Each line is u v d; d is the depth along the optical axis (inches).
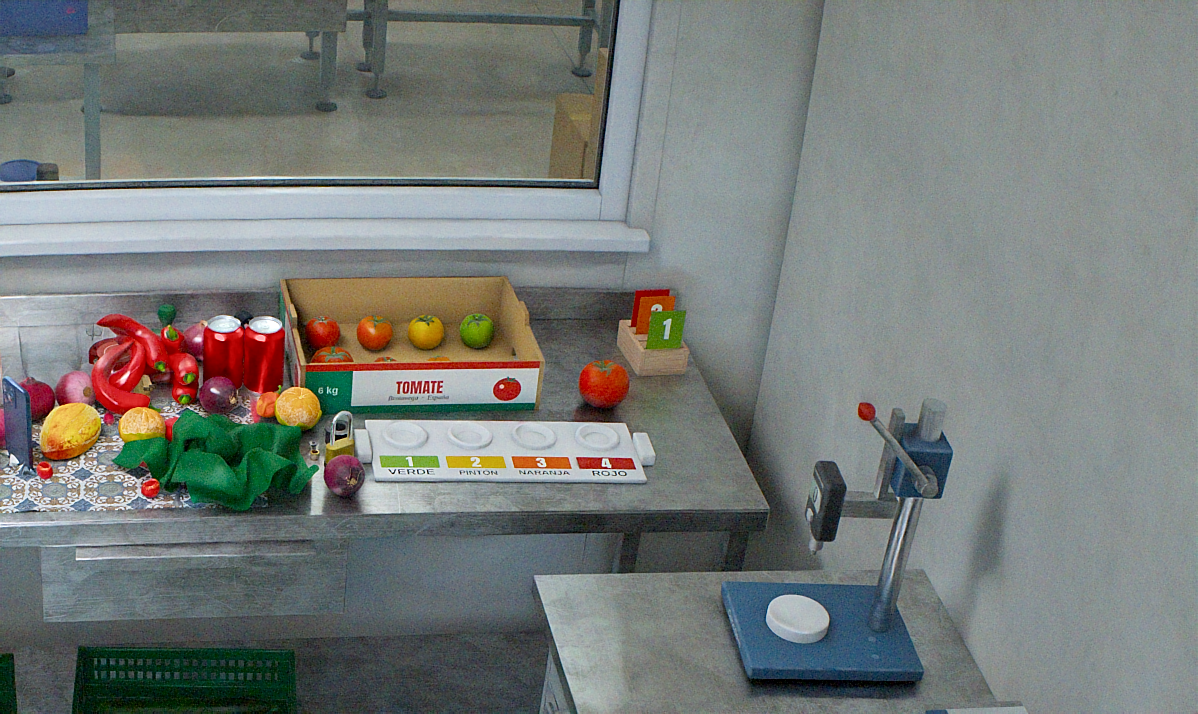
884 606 102.90
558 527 115.74
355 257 130.02
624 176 128.34
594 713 99.82
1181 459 80.26
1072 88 87.06
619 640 104.65
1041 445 94.59
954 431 105.48
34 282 129.48
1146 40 78.96
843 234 120.31
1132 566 85.57
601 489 116.88
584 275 132.13
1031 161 92.65
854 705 100.81
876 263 115.20
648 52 122.03
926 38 104.01
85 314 130.71
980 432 102.00
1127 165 82.53
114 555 113.65
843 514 99.16
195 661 146.90
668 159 126.59
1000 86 95.19
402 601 149.53
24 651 147.40
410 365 120.85
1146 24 78.71
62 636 149.23
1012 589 99.04
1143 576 84.53
